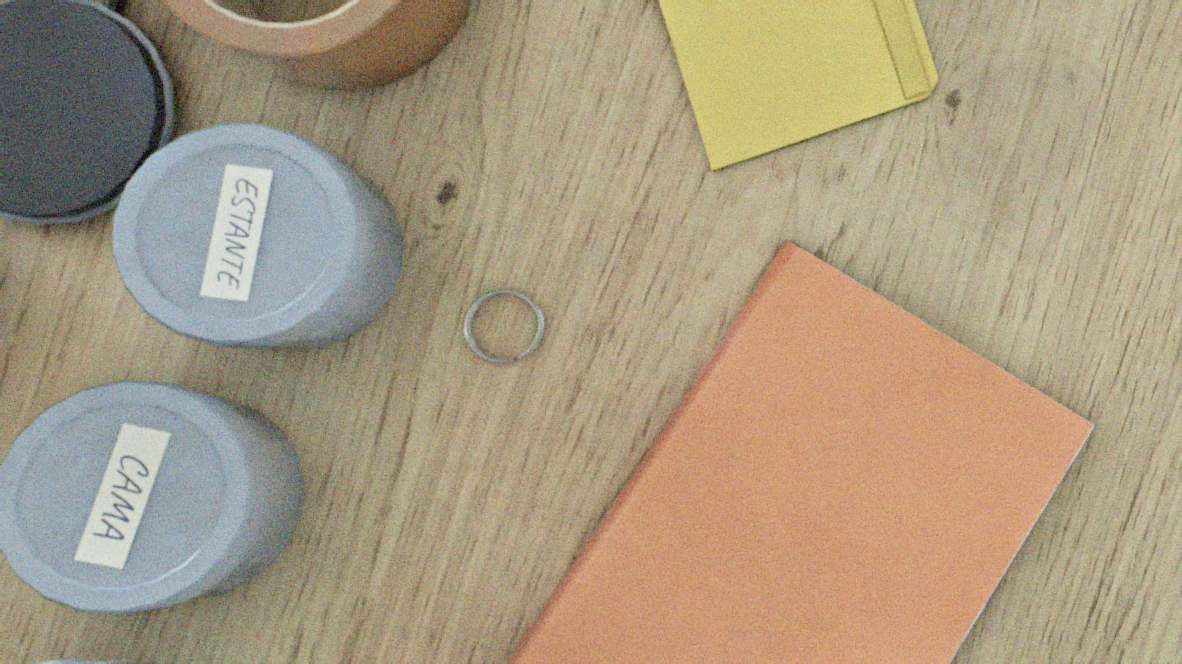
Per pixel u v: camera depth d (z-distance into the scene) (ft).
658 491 2.204
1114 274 2.282
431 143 2.298
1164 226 2.290
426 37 2.260
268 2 2.319
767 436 2.214
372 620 2.225
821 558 2.195
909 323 2.233
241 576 2.192
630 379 2.262
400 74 2.294
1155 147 2.303
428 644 2.221
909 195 2.294
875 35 2.310
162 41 2.312
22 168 2.254
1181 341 2.272
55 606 2.227
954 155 2.300
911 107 2.308
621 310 2.273
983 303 2.277
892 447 2.213
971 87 2.312
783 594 2.189
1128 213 2.292
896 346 2.229
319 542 2.236
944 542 2.199
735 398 2.219
